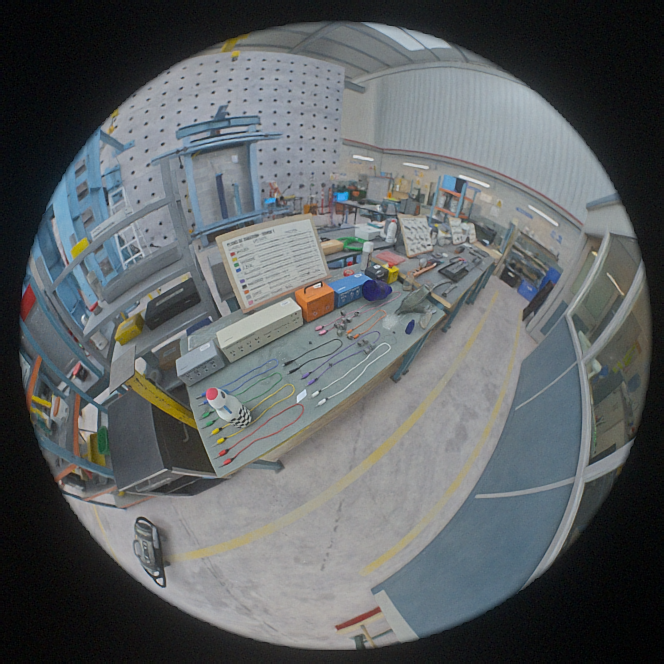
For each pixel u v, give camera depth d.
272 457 0.919
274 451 0.946
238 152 2.635
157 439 0.473
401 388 1.500
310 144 4.217
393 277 1.083
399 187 4.310
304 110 2.995
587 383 0.378
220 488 0.855
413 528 0.730
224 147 2.307
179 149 1.437
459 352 1.785
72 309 0.941
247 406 0.570
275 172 4.433
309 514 0.829
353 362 0.718
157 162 1.303
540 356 1.246
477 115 1.791
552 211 2.120
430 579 0.271
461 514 0.688
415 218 1.255
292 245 0.760
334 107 3.247
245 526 0.697
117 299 0.475
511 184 2.804
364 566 0.543
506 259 4.234
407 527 0.742
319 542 0.686
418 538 0.665
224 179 2.966
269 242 0.700
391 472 1.041
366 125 5.184
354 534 0.734
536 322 1.922
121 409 0.489
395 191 4.496
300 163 4.638
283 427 0.533
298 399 0.605
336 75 1.913
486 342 1.907
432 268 1.195
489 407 1.333
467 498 0.804
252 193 3.636
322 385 0.647
